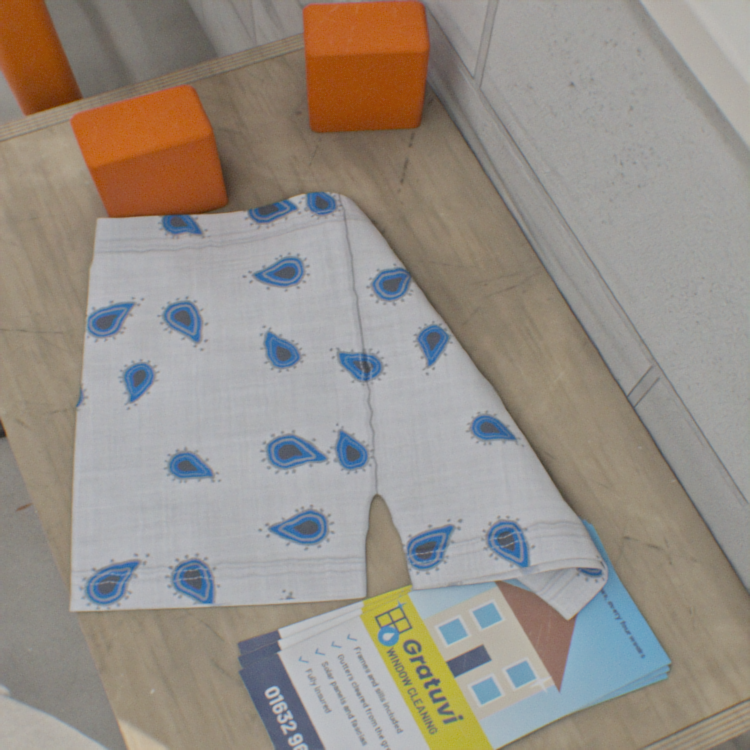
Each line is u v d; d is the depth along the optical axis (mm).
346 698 555
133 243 650
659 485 610
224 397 618
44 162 681
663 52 442
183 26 1495
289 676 558
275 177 682
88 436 607
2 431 1231
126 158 587
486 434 598
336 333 633
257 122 699
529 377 634
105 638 566
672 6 370
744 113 357
